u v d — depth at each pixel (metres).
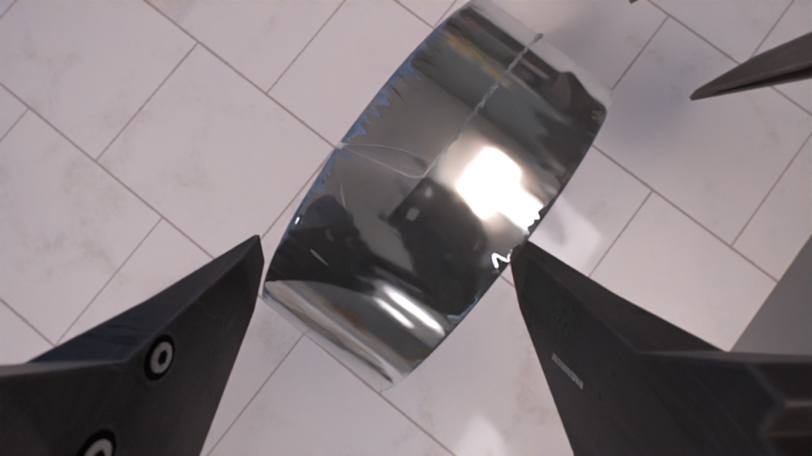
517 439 0.297
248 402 0.301
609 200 0.313
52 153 0.320
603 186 0.314
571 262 0.308
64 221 0.315
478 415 0.299
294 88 0.323
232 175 0.317
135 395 0.073
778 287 0.306
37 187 0.318
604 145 0.317
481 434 0.298
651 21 0.326
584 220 0.311
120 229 0.314
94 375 0.064
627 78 0.321
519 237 0.096
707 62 0.322
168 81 0.325
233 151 0.319
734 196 0.312
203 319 0.092
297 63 0.325
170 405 0.083
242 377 0.303
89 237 0.314
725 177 0.313
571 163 0.100
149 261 0.312
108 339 0.075
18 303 0.310
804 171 0.313
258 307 0.308
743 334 0.303
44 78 0.326
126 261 0.312
